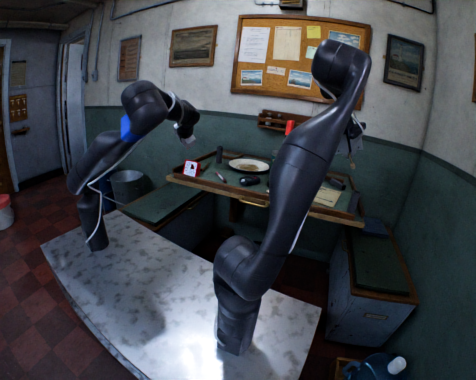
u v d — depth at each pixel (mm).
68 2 1163
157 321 492
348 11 980
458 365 309
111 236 792
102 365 633
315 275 1443
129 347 396
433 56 881
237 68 1324
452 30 634
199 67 1415
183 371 372
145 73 1574
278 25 1143
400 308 731
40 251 1159
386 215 1315
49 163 2300
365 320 810
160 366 371
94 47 1672
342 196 965
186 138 920
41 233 1340
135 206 1186
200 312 548
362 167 1280
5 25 903
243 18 1187
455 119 732
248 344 445
